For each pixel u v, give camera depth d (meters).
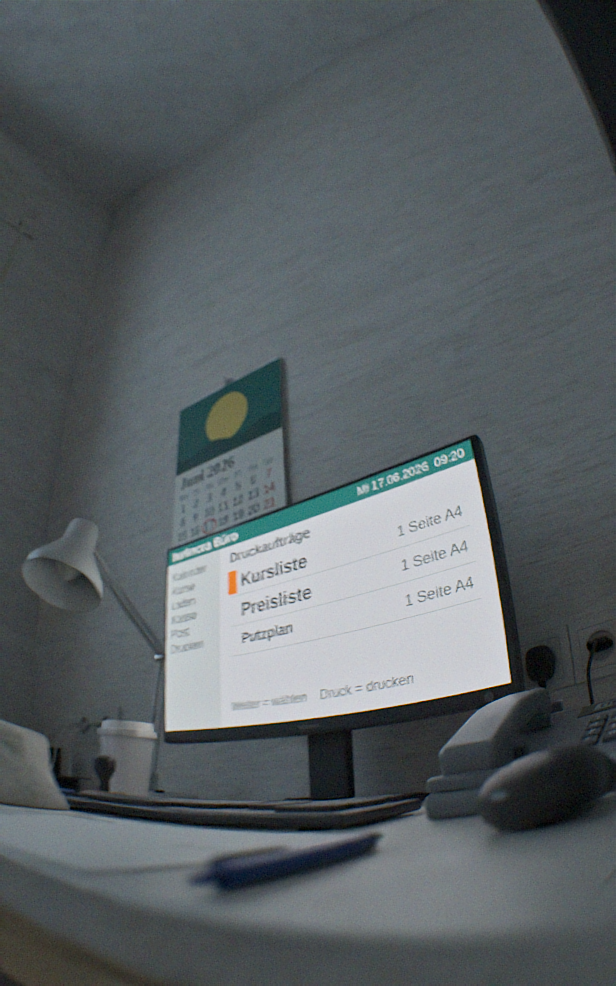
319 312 1.261
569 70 1.068
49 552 0.838
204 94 1.895
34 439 1.713
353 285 1.229
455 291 1.054
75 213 2.150
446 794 0.359
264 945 0.107
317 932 0.103
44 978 0.188
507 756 0.368
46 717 1.347
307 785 0.866
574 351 0.860
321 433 1.128
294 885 0.162
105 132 1.994
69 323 1.974
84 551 0.884
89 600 0.928
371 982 0.089
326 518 0.805
